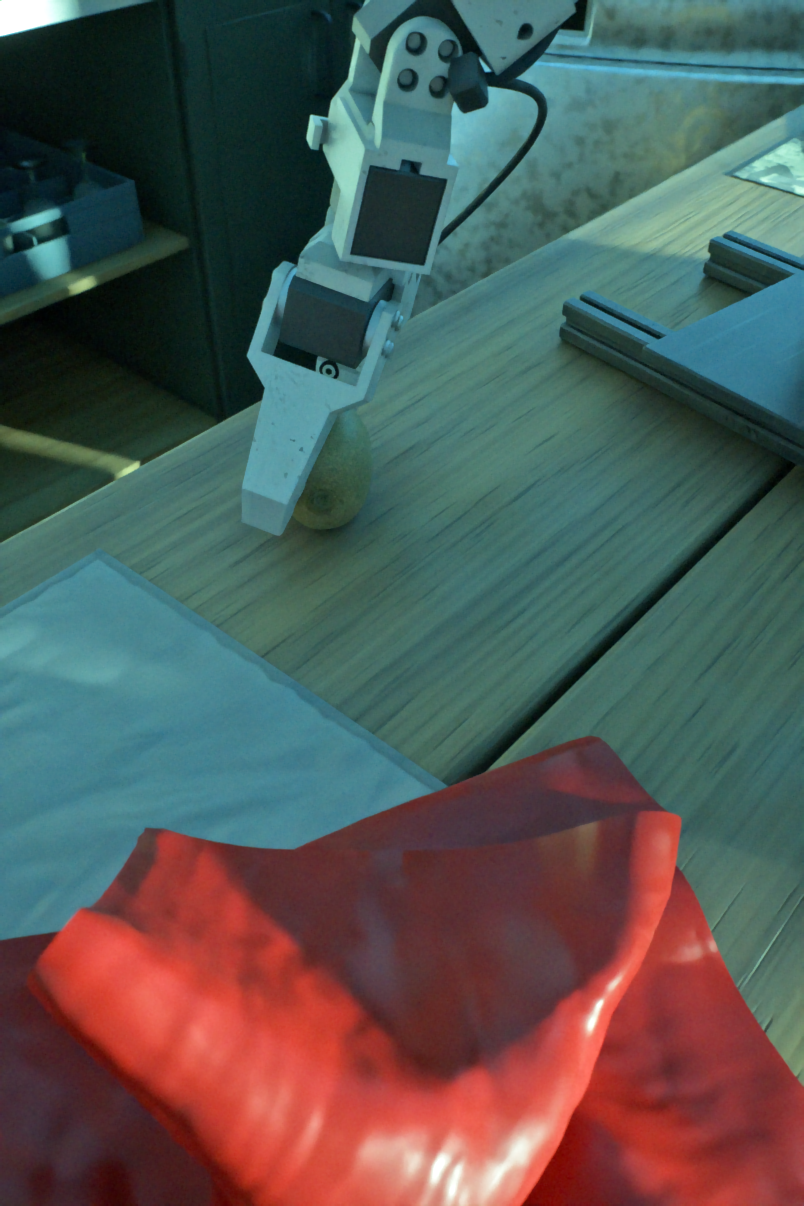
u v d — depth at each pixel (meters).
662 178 1.270
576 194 1.304
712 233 0.602
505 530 0.397
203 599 0.367
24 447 1.942
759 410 0.416
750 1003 0.259
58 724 0.323
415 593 0.370
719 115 1.211
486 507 0.408
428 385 0.474
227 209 1.765
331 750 0.316
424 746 0.319
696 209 0.627
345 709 0.330
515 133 1.273
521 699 0.334
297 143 1.817
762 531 0.398
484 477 0.422
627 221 0.613
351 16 1.781
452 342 0.504
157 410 2.040
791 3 1.150
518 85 0.322
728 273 0.547
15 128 1.960
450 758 0.316
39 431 1.982
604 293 0.544
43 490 1.844
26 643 0.349
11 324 2.288
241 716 0.326
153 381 2.110
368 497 0.412
